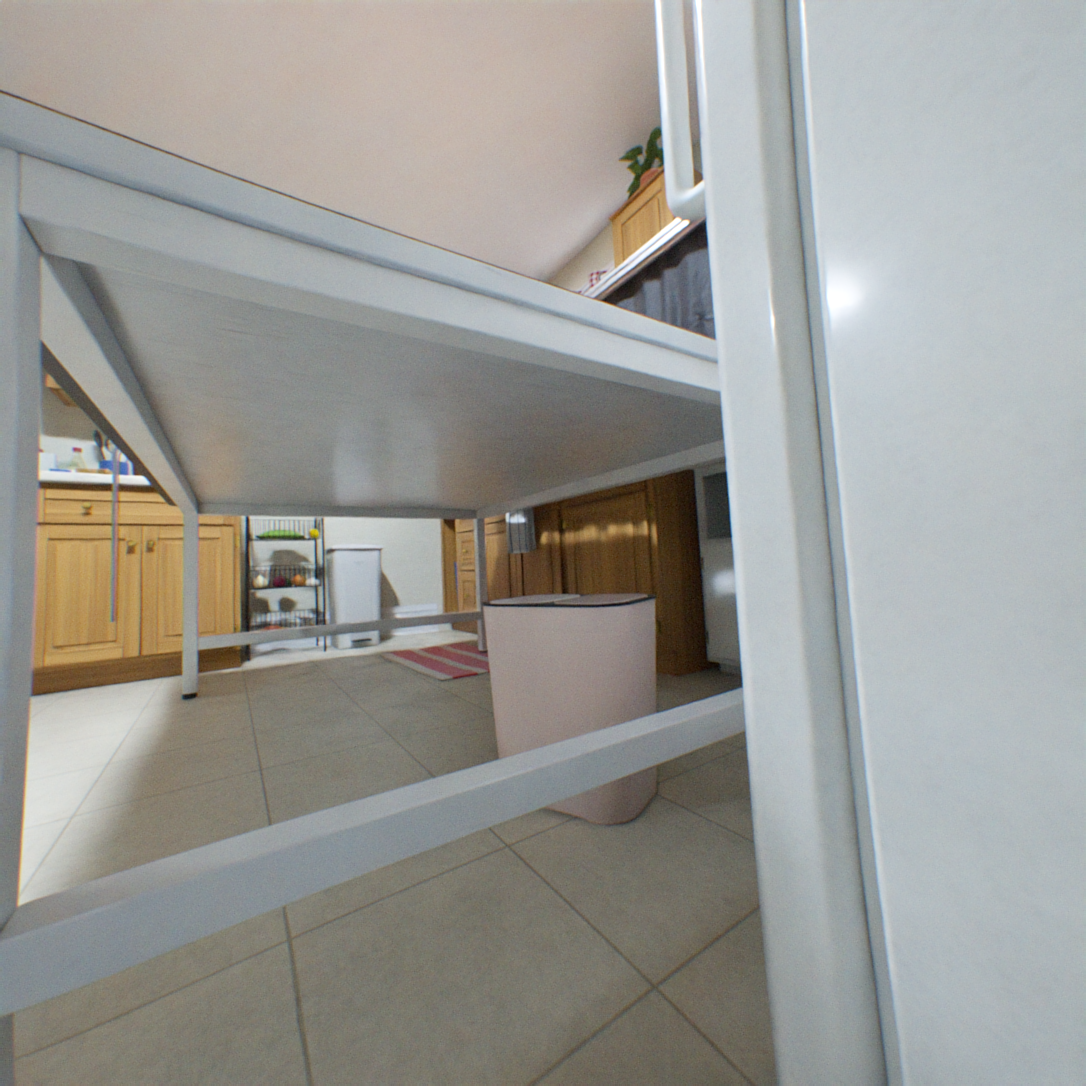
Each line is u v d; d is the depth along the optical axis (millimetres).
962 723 208
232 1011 488
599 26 1810
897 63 231
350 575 2832
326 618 3034
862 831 252
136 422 758
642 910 591
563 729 822
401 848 427
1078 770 181
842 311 248
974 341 205
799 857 266
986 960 203
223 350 626
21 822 334
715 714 669
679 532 1834
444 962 529
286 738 1285
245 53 1858
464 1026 456
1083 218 181
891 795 229
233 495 1710
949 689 211
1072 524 182
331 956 546
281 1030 464
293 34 1799
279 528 2666
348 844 404
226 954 560
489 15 1759
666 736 614
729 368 304
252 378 718
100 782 1064
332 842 398
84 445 2494
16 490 321
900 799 227
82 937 317
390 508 2233
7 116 328
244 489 1605
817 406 273
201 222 389
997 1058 200
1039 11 192
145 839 818
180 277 403
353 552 2850
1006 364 197
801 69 282
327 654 2627
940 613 214
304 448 1125
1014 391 195
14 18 1733
